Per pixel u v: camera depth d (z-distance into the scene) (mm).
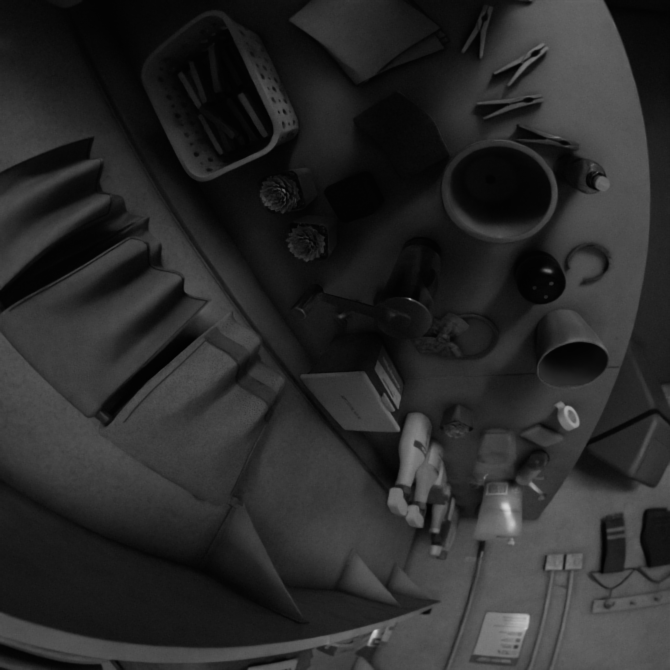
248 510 458
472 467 818
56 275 243
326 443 700
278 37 215
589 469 1171
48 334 187
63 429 236
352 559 723
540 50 149
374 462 893
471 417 596
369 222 387
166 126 265
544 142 226
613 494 988
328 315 541
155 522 306
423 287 283
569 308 367
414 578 1106
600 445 924
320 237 372
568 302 362
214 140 309
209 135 304
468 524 1255
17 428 188
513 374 500
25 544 95
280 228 436
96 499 247
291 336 601
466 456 774
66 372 200
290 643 167
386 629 592
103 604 94
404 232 381
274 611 256
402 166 293
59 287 190
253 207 420
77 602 77
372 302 488
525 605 768
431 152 271
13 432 183
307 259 391
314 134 313
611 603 548
